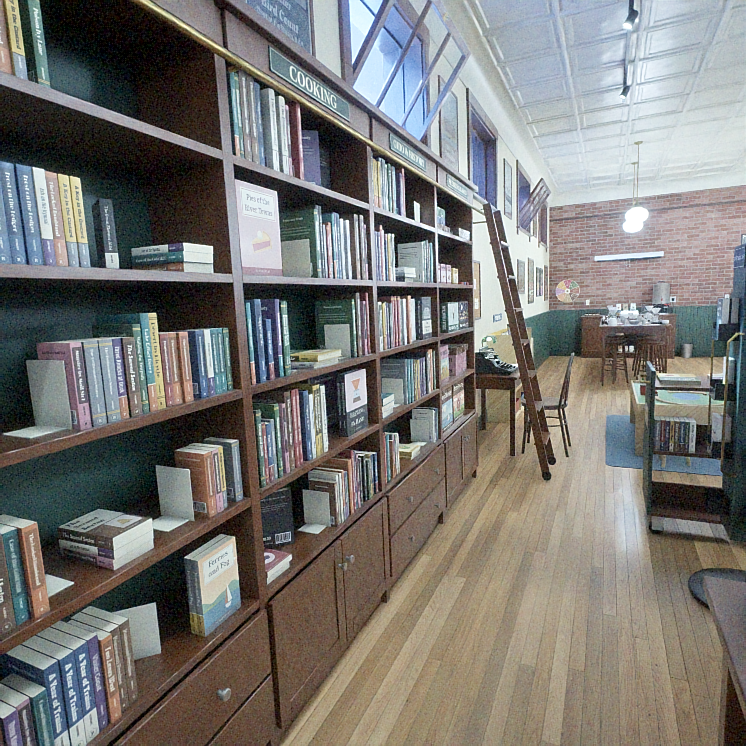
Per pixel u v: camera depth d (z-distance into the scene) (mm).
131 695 1114
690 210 10046
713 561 2609
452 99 4181
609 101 5741
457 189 3272
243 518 1468
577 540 2893
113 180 1345
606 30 4181
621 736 1609
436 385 3062
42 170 910
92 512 1203
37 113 959
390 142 2266
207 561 1331
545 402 4510
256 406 1594
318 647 1776
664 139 7293
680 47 4523
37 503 1181
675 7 3878
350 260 2008
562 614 2233
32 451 890
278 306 1580
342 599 1921
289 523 1815
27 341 1153
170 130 1374
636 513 3209
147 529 1146
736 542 2792
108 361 1037
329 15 2376
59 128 1041
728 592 1111
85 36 1266
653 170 9191
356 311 2068
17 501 1140
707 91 5533
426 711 1740
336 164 2155
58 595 984
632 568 2577
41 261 914
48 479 1203
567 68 4810
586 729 1641
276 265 1583
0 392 1104
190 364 1285
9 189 867
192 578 1318
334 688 1863
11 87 848
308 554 1744
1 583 866
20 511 1147
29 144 1129
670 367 9073
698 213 9997
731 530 2180
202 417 1479
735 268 2172
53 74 1195
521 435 5108
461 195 3375
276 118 1597
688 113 6238
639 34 4230
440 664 1961
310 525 1965
